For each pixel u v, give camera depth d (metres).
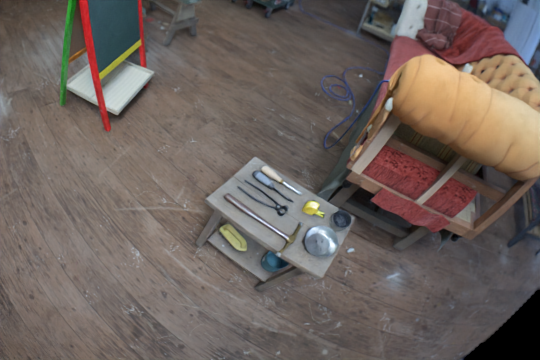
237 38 3.007
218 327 0.503
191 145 1.555
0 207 0.810
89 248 0.791
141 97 1.900
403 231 0.768
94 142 1.421
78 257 0.729
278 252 0.524
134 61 2.303
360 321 0.412
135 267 0.755
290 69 2.553
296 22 3.700
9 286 0.456
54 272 0.616
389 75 1.254
